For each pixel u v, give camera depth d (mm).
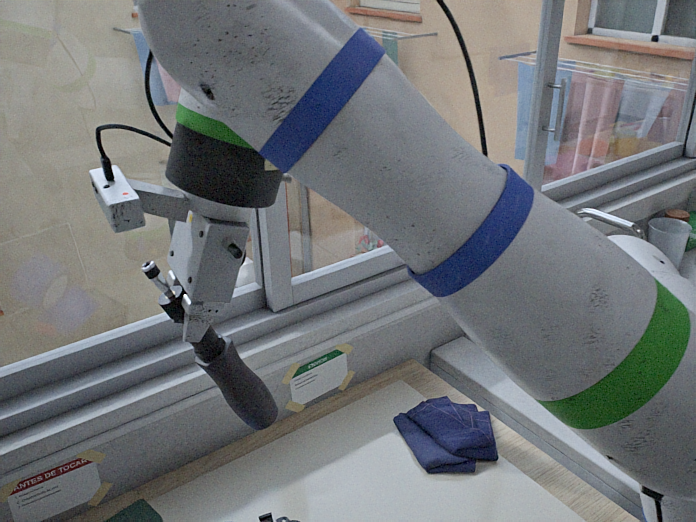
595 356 410
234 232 556
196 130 517
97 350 1038
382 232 426
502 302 411
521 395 1273
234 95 382
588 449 1138
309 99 375
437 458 1090
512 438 1166
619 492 1085
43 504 986
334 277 1239
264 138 397
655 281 440
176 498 1056
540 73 1386
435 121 407
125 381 1039
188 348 1091
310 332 1186
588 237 421
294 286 1188
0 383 963
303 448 1153
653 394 417
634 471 461
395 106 389
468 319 434
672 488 453
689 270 1717
